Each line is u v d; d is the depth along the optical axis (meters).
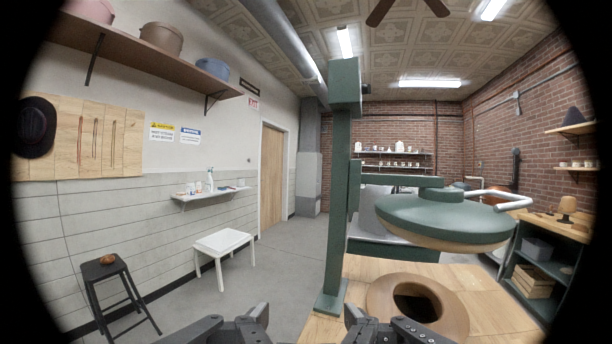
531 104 1.196
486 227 0.237
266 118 2.763
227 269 1.758
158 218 1.198
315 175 3.857
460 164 3.149
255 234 2.594
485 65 1.669
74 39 0.403
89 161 0.690
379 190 1.212
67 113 0.523
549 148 0.987
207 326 0.067
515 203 0.269
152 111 1.111
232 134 2.055
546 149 1.032
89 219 0.684
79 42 0.443
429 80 2.519
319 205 4.234
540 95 1.026
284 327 1.050
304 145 3.986
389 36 1.684
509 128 1.675
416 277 0.589
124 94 0.875
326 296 0.548
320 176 4.203
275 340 0.922
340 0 1.261
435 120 3.322
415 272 0.677
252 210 2.515
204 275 1.575
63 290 0.414
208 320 0.074
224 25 1.577
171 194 1.317
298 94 3.799
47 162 0.436
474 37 1.272
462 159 3.125
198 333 0.058
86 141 0.662
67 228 0.537
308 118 3.932
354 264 0.796
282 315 1.175
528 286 0.739
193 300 1.182
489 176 2.191
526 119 1.320
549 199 0.966
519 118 1.449
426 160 3.462
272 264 1.966
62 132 0.511
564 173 0.784
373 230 1.192
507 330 0.235
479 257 1.719
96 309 0.439
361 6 1.299
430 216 0.322
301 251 2.341
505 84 1.622
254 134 2.488
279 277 1.712
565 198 0.613
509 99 1.586
